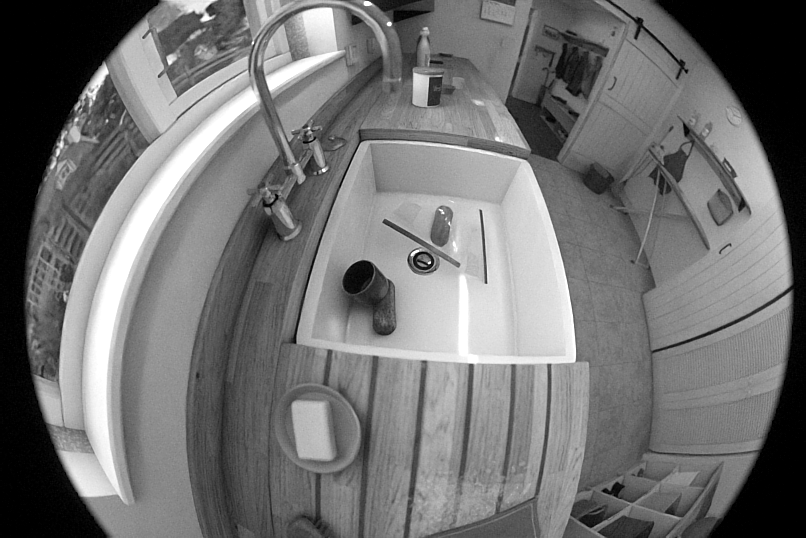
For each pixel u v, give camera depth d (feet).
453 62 3.142
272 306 1.016
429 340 1.753
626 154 4.472
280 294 1.040
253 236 1.053
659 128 2.670
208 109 0.734
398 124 1.649
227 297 0.895
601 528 1.189
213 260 0.823
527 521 0.610
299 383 0.888
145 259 0.375
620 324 4.060
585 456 2.969
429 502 0.702
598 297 4.318
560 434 0.798
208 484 0.520
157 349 0.484
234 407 0.815
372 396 0.882
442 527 0.644
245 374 0.883
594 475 2.736
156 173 0.535
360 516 0.662
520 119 7.623
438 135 1.656
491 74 3.962
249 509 0.596
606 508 1.698
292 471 0.728
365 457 0.781
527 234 1.688
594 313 4.164
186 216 0.596
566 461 0.738
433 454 0.793
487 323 1.808
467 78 2.501
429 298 1.880
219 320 0.840
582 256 4.735
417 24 2.737
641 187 4.703
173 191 0.441
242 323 0.977
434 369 0.930
